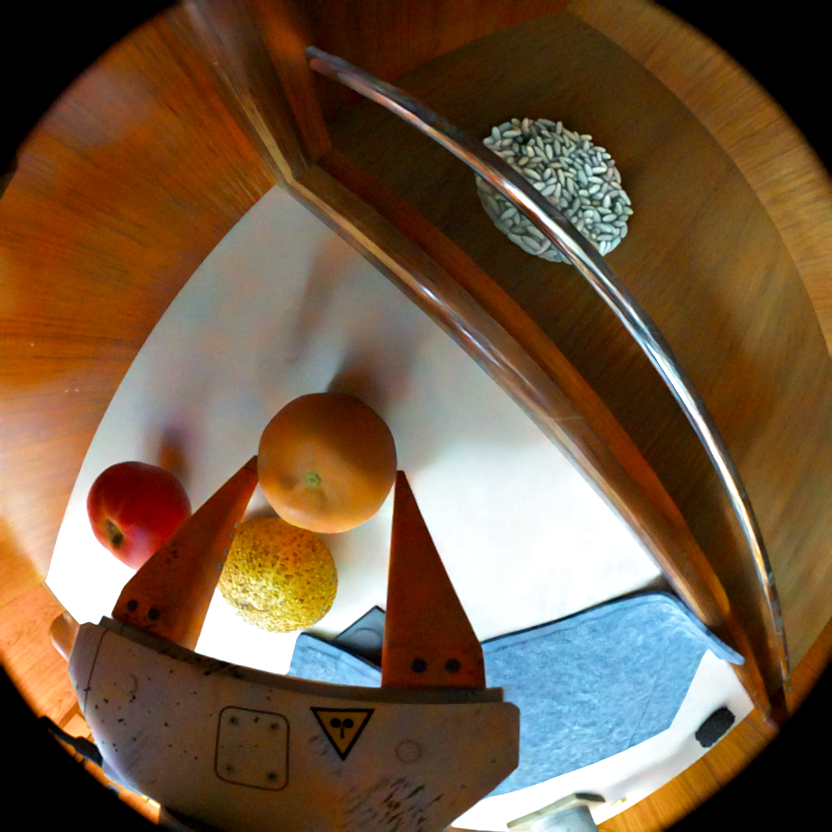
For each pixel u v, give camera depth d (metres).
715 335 0.165
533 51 0.138
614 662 0.201
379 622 0.186
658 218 0.155
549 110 0.145
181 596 0.086
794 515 0.189
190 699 0.058
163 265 0.134
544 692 0.199
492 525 0.185
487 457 0.181
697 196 0.153
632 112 0.145
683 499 0.176
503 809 0.240
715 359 0.167
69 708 0.346
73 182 0.058
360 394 0.174
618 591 0.196
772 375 0.170
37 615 0.448
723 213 0.155
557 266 0.158
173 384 0.169
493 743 0.061
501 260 0.156
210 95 0.076
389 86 0.066
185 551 0.100
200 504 0.178
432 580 0.107
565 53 0.138
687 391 0.080
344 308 0.169
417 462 0.180
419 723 0.065
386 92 0.067
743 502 0.085
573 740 0.209
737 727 0.260
